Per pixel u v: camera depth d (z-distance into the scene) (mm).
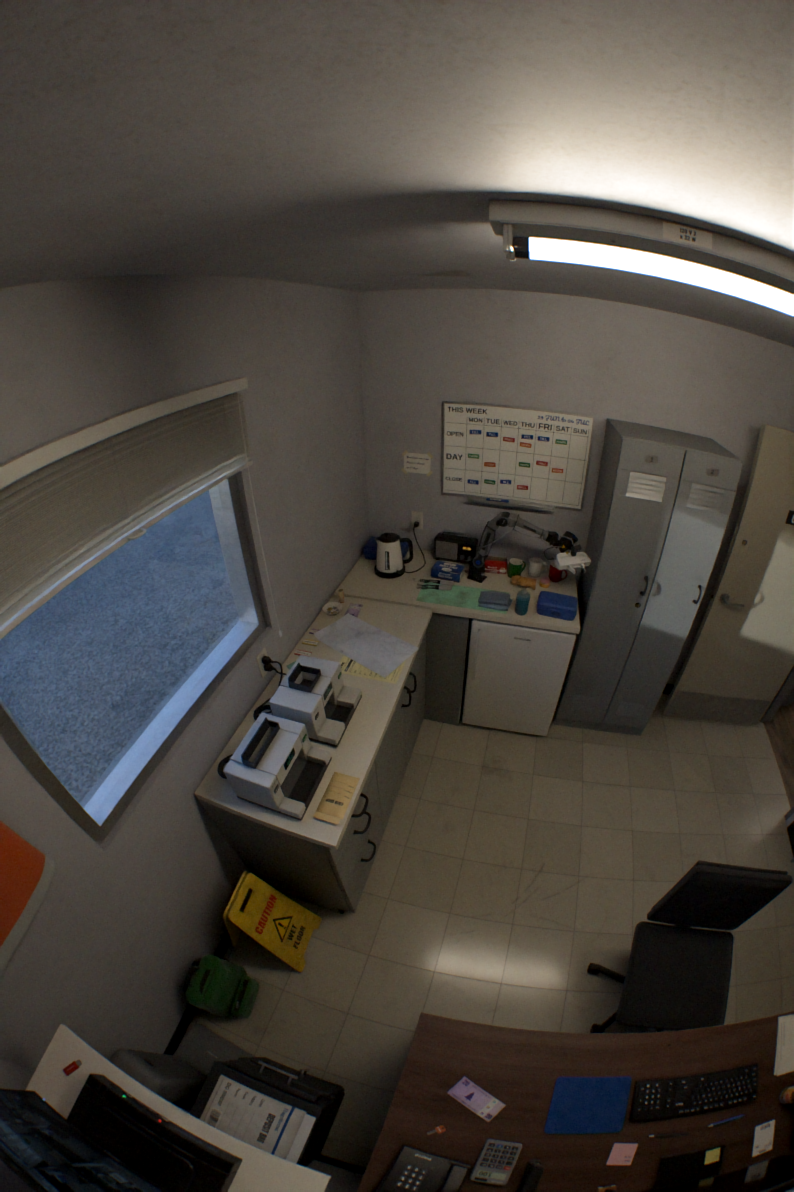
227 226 581
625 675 2319
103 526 862
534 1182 360
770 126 122
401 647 2000
